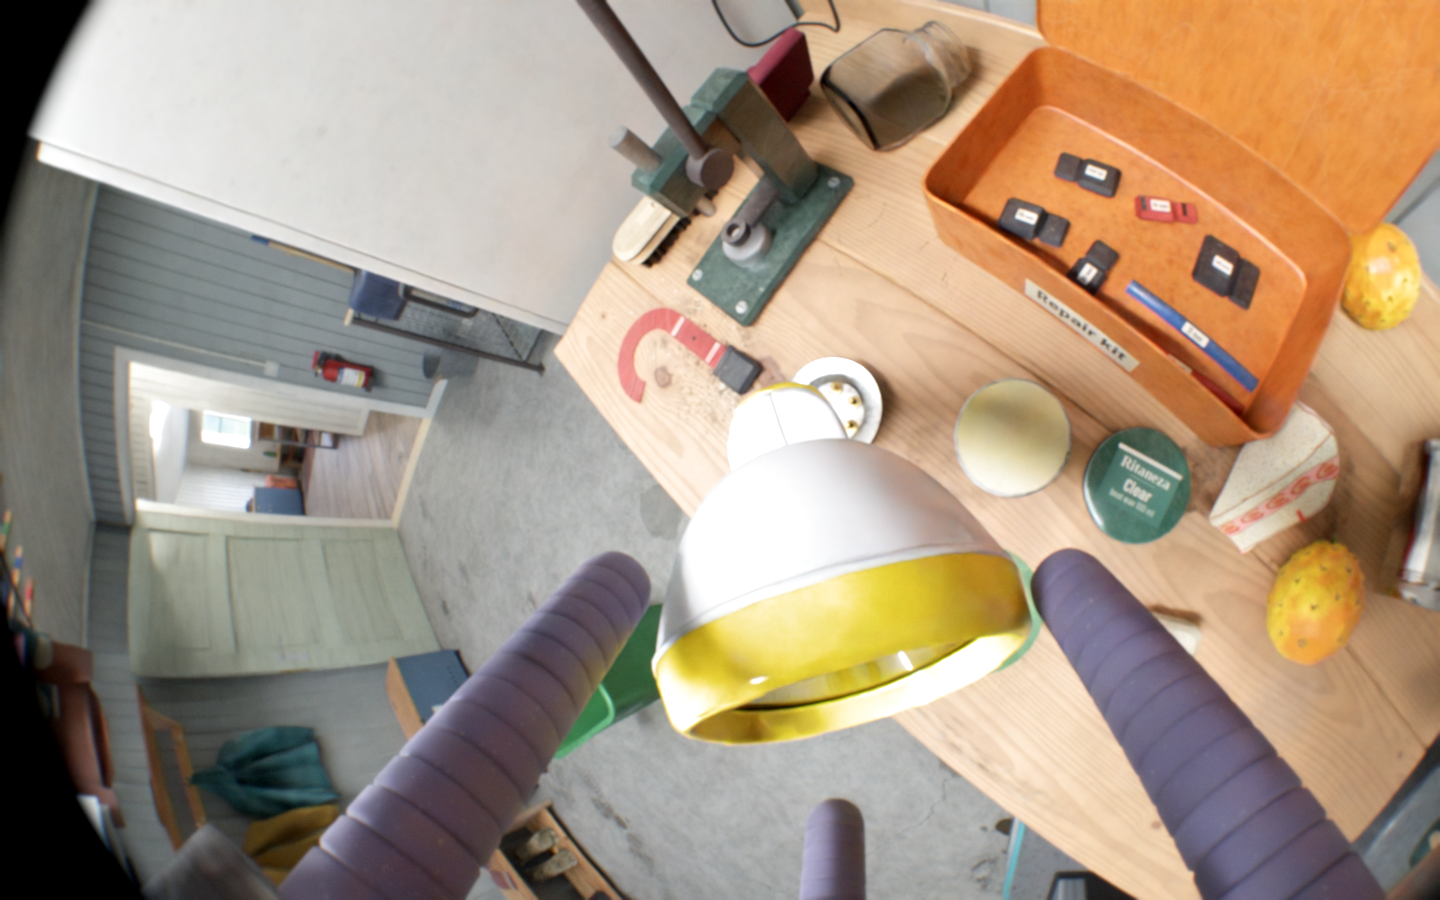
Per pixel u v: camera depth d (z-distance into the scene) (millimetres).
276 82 173
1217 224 280
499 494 1957
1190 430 282
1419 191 117
